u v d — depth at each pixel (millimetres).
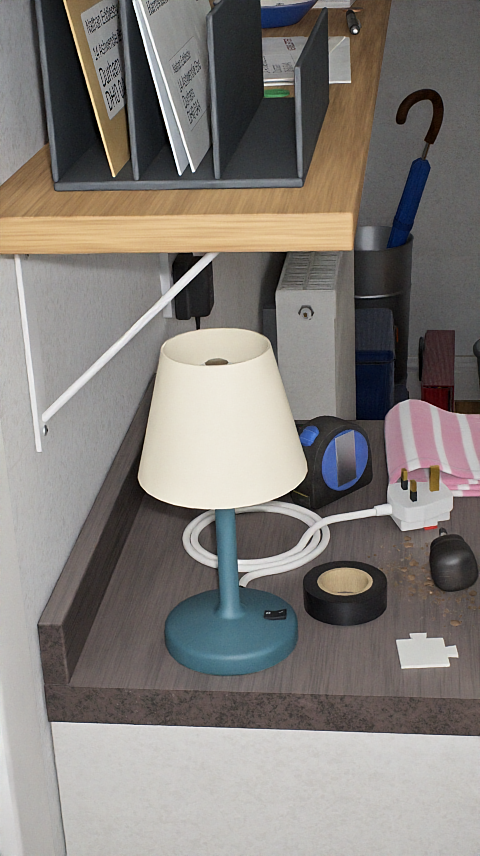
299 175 818
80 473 1079
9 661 829
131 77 807
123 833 1021
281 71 1157
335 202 789
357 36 1341
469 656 978
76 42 812
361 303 3376
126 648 1008
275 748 974
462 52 3336
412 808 981
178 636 987
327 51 1018
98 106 832
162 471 917
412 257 3555
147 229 784
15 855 859
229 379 891
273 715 957
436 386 3042
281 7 1386
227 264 1896
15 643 841
